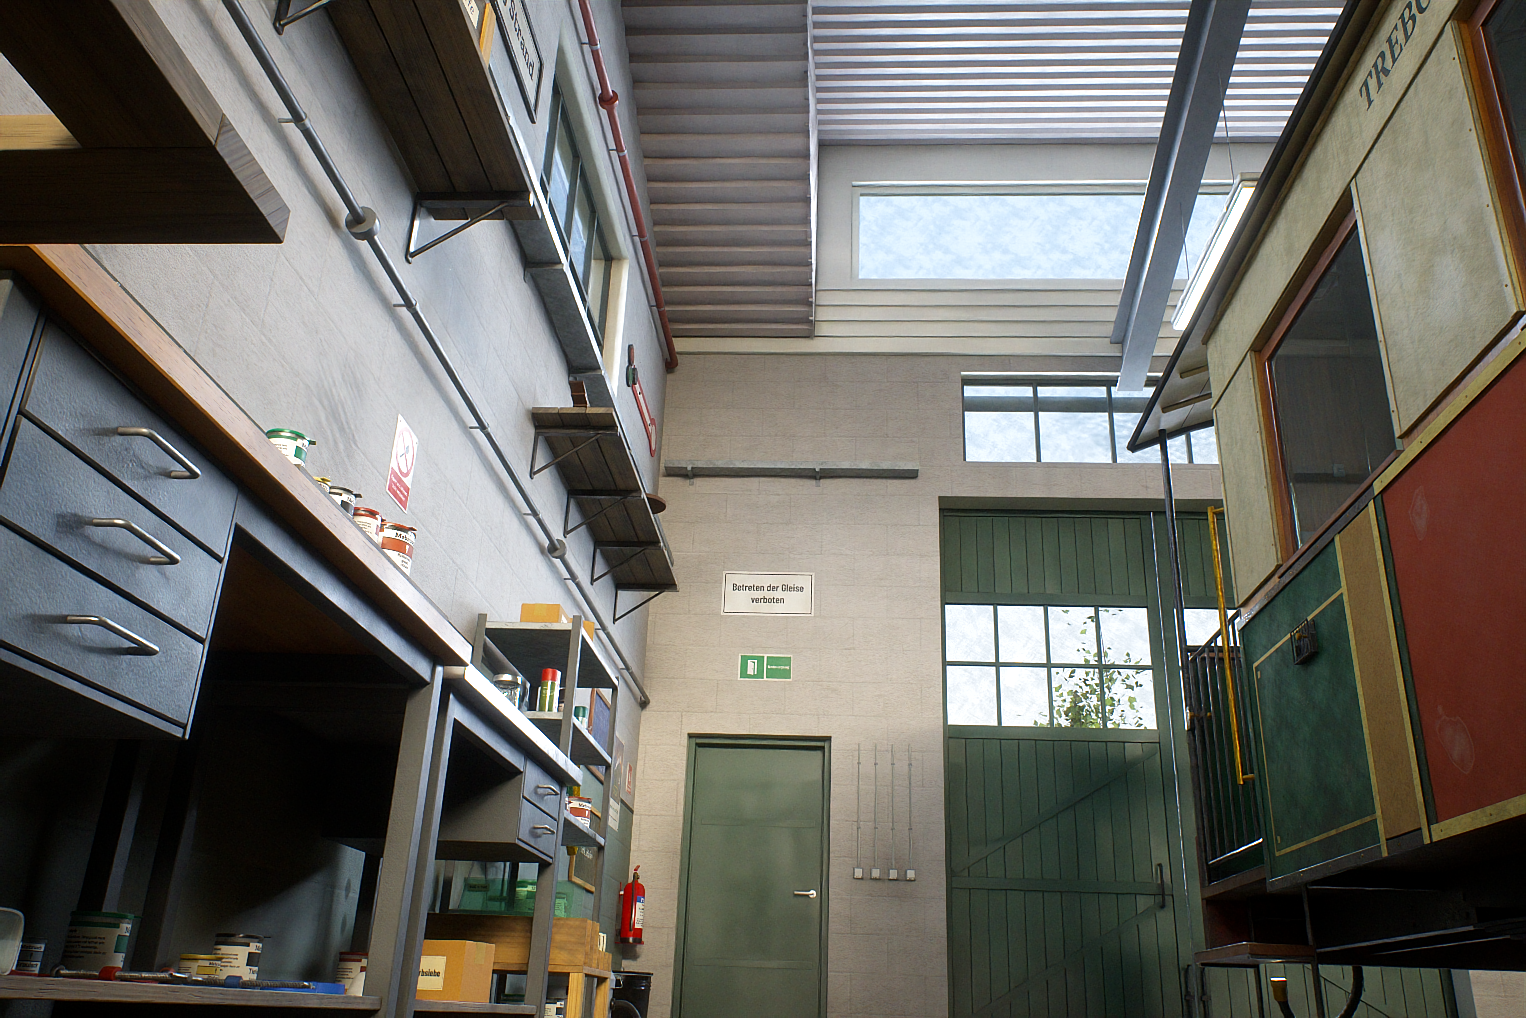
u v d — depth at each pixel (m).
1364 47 3.263
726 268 9.623
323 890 3.548
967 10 8.713
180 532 1.521
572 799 5.375
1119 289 10.241
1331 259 3.568
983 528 9.783
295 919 3.368
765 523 9.590
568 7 6.470
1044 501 9.621
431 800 2.577
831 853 8.594
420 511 4.319
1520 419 2.492
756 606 9.326
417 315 4.063
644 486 8.036
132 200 0.948
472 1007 2.886
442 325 4.528
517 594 5.608
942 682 9.302
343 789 3.309
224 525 1.614
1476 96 2.711
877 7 8.744
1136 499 9.518
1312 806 3.573
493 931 3.839
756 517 9.614
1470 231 2.702
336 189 3.449
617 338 8.110
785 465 9.584
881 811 8.686
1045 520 9.779
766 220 9.261
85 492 1.318
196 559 1.545
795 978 8.484
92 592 1.332
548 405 6.145
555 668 5.463
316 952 3.505
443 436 4.555
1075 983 8.448
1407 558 2.987
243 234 0.984
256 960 2.766
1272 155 3.719
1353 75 3.343
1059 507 9.720
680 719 9.025
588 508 6.845
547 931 3.582
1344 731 3.351
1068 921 8.606
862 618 9.246
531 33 5.669
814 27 8.987
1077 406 10.504
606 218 7.925
